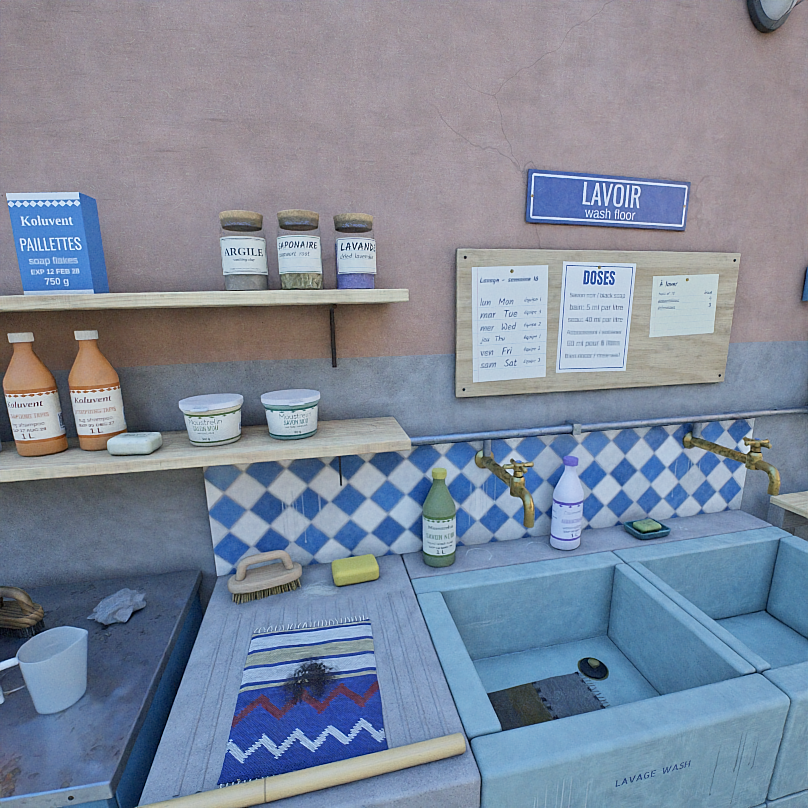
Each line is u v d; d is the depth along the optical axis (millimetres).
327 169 957
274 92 906
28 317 904
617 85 1042
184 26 850
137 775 689
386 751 619
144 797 582
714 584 1197
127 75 849
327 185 964
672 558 1145
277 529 1095
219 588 1040
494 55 975
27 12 797
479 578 1062
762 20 1056
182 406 858
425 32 937
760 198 1183
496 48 972
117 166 879
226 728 684
